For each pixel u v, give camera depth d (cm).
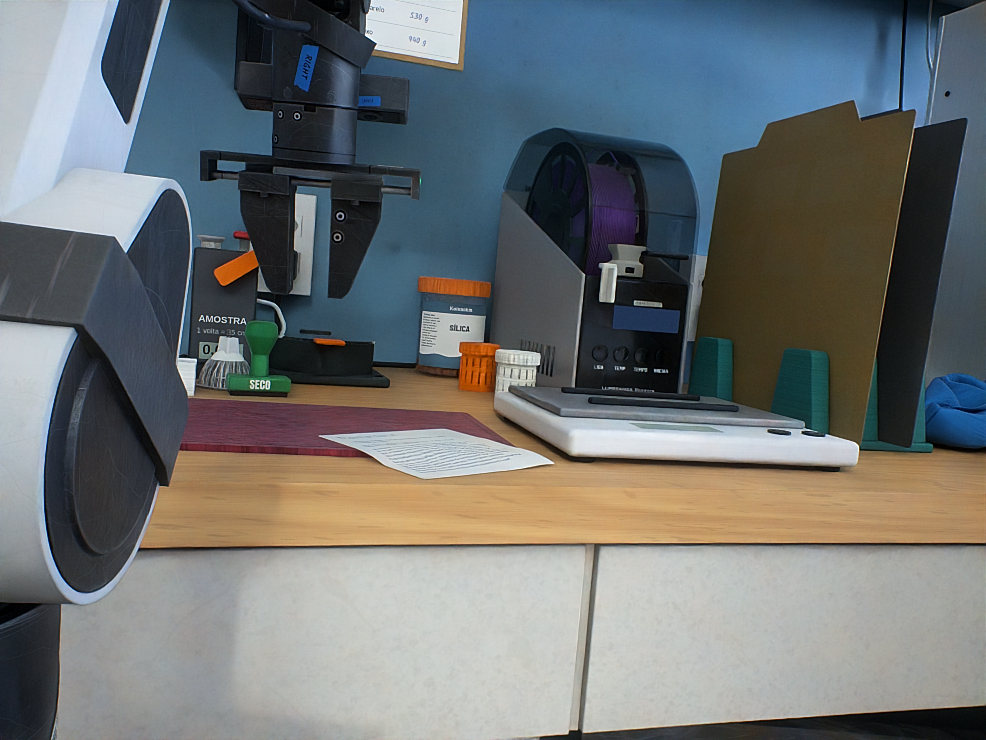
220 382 73.4
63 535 14.9
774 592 52.6
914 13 127.5
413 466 48.4
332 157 58.4
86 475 15.4
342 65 57.1
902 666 56.1
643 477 51.3
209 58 99.4
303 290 101.8
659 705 50.9
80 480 15.1
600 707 49.8
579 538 47.5
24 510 13.9
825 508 52.2
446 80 107.8
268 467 45.4
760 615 52.5
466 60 108.3
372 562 44.8
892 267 72.1
